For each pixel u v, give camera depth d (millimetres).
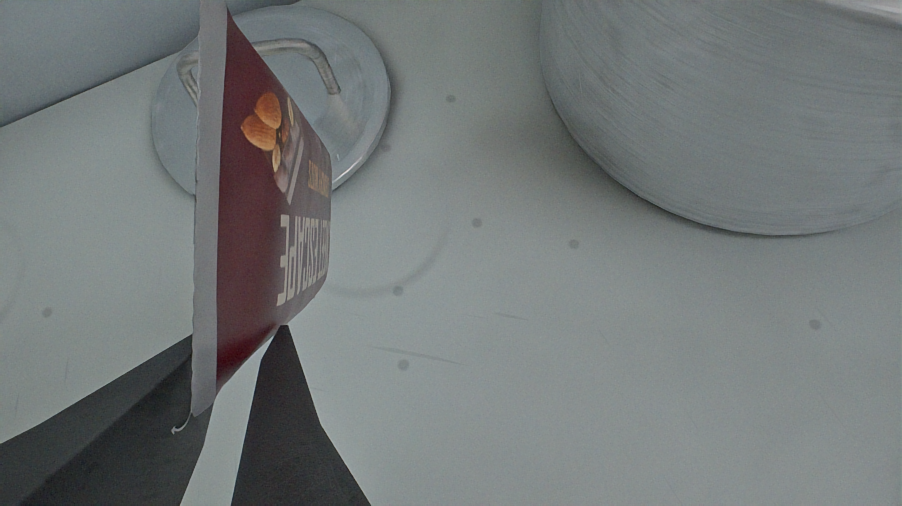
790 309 301
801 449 279
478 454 288
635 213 325
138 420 96
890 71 200
